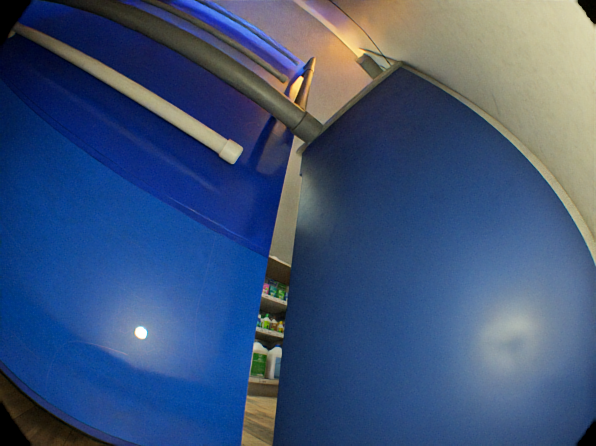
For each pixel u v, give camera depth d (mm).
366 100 554
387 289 241
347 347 239
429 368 151
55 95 136
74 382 76
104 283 153
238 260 289
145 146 254
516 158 159
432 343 164
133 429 92
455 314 161
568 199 93
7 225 65
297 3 1320
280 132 551
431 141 288
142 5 385
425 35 209
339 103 2268
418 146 308
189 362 178
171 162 279
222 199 319
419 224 247
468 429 84
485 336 126
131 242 194
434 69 301
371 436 144
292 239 4362
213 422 153
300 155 778
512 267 132
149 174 245
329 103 2280
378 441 134
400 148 343
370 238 306
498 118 191
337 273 324
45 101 119
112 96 230
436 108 306
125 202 205
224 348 214
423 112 331
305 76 674
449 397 119
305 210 513
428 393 136
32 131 103
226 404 176
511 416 61
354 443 149
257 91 348
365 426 157
